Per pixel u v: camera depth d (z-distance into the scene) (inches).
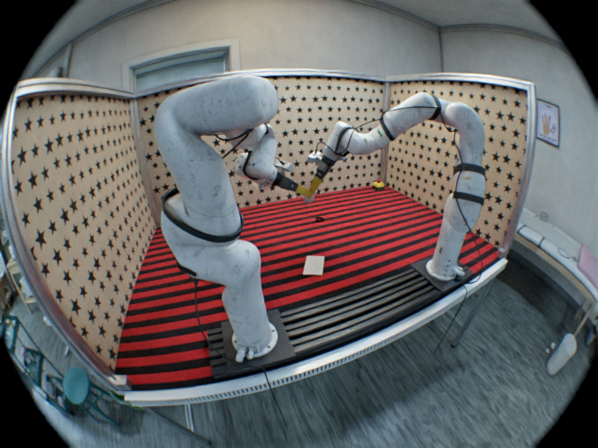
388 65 81.75
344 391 44.53
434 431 30.81
